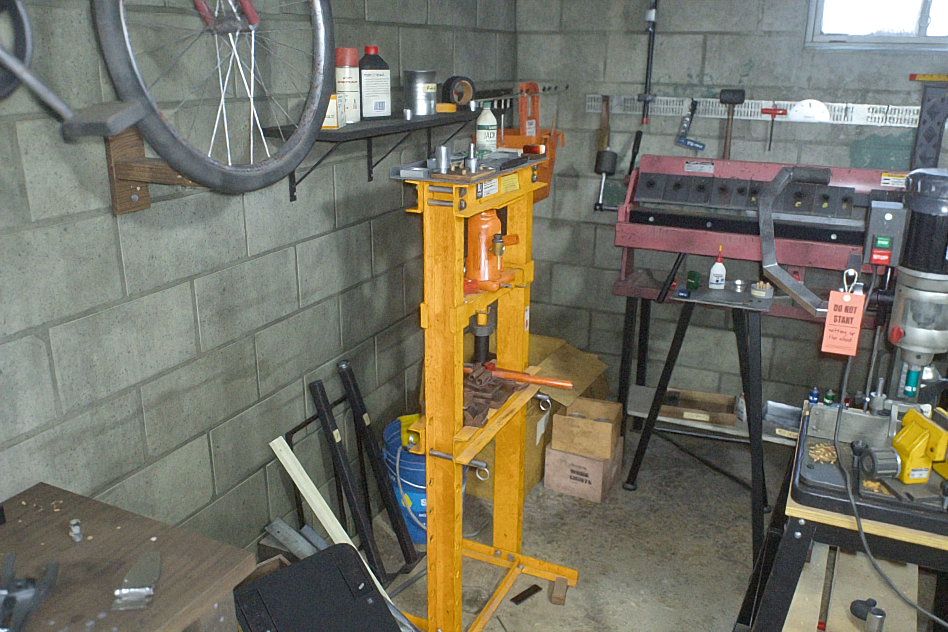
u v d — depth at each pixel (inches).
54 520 57.88
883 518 58.25
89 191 63.77
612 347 146.05
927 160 115.30
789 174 75.61
